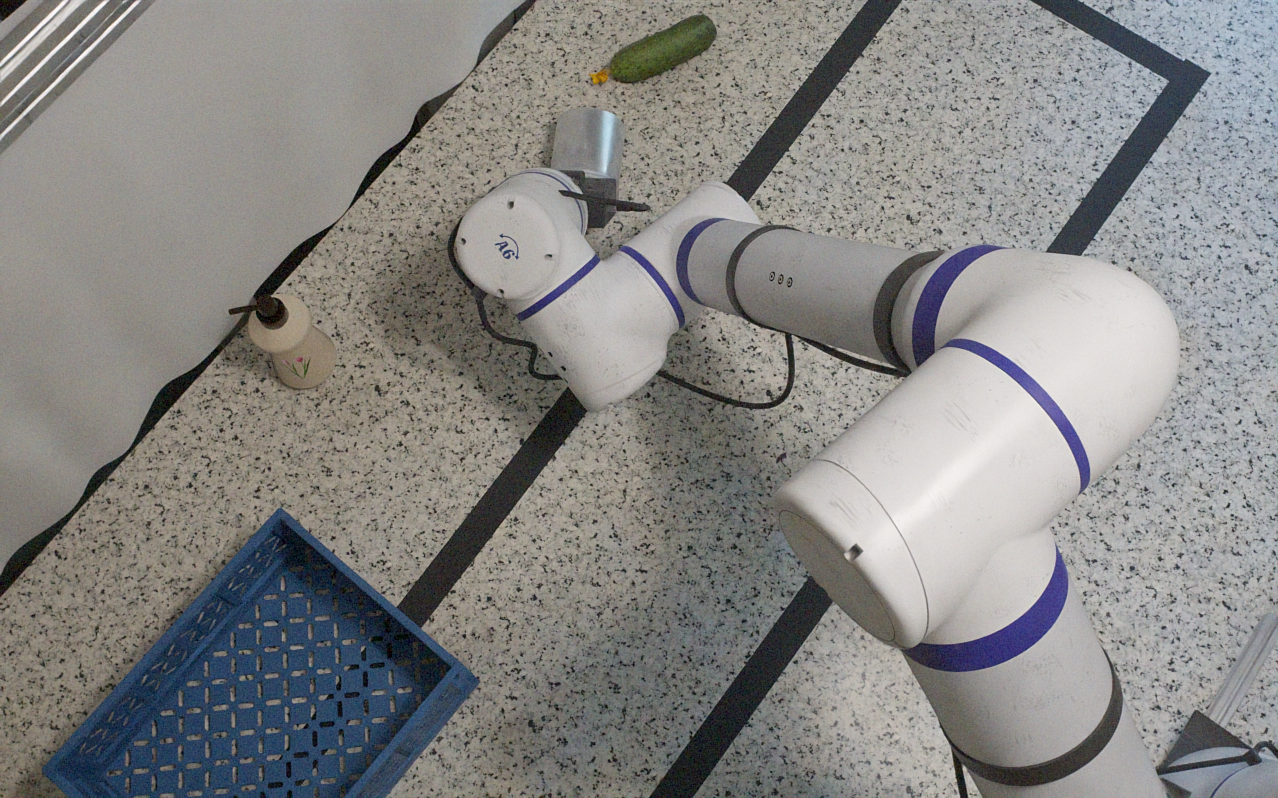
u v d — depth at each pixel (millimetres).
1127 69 1651
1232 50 1658
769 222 1586
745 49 1666
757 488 1478
